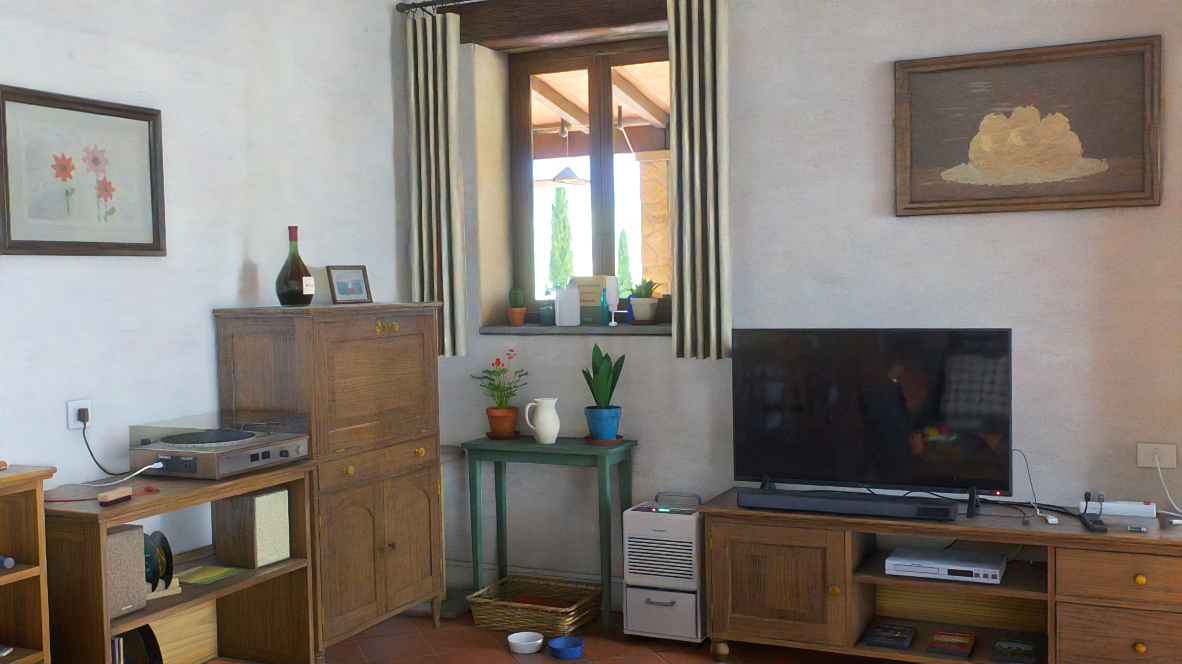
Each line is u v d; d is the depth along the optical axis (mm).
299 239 4456
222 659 3931
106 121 3608
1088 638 3589
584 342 4804
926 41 4161
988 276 4111
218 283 4060
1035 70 4004
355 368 4094
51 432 3433
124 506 3074
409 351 4401
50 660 3009
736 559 4071
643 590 4341
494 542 5038
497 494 4912
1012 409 4099
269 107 4301
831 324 4359
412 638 4481
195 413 3960
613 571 4800
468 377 5053
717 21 4356
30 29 3368
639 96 7769
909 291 4230
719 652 4115
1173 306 3866
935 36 4147
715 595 4107
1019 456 4097
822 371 4117
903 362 3995
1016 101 4035
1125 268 3922
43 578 2989
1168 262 3865
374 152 4898
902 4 4191
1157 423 3904
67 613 3100
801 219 4388
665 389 4660
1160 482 3909
